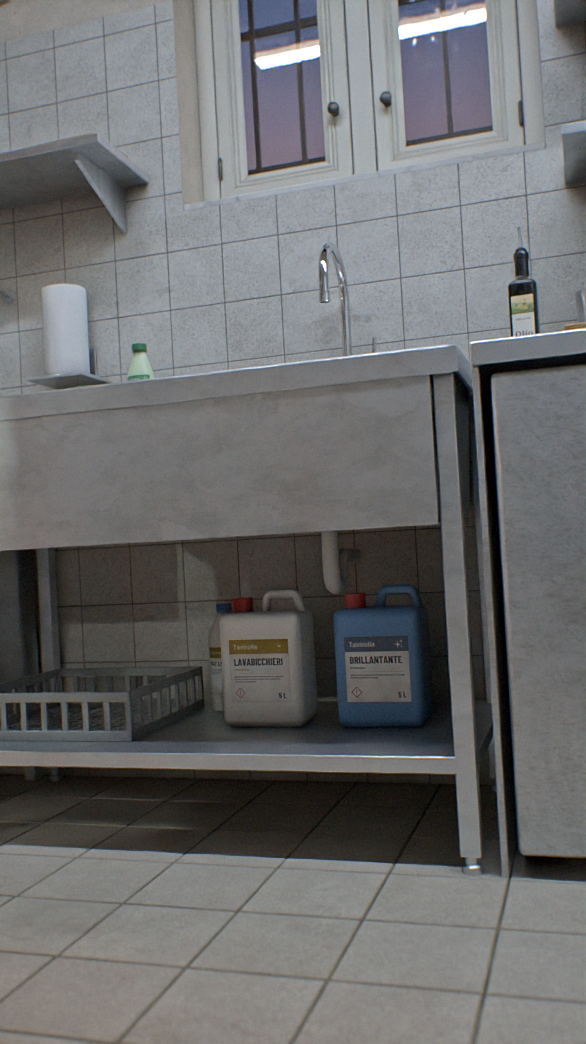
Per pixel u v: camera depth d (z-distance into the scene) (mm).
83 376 2355
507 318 2164
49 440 1822
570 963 1245
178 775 2402
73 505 1805
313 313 2304
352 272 2275
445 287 2207
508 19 2306
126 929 1441
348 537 2273
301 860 1716
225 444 1712
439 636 2205
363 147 2415
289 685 1935
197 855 1778
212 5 2541
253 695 1959
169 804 2156
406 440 1613
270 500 1686
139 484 1764
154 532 1754
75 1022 1159
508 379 1566
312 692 1998
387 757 1635
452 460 1605
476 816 1588
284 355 2325
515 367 1618
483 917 1413
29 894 1617
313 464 1662
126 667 2320
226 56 2529
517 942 1319
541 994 1165
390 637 1873
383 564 2247
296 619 1939
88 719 1915
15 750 1864
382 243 2253
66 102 2514
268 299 2339
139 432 1764
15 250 2558
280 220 2331
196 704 2216
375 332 2257
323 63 2455
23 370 2548
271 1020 1137
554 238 2134
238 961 1306
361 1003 1167
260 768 1704
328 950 1326
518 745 1557
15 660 2404
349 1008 1156
